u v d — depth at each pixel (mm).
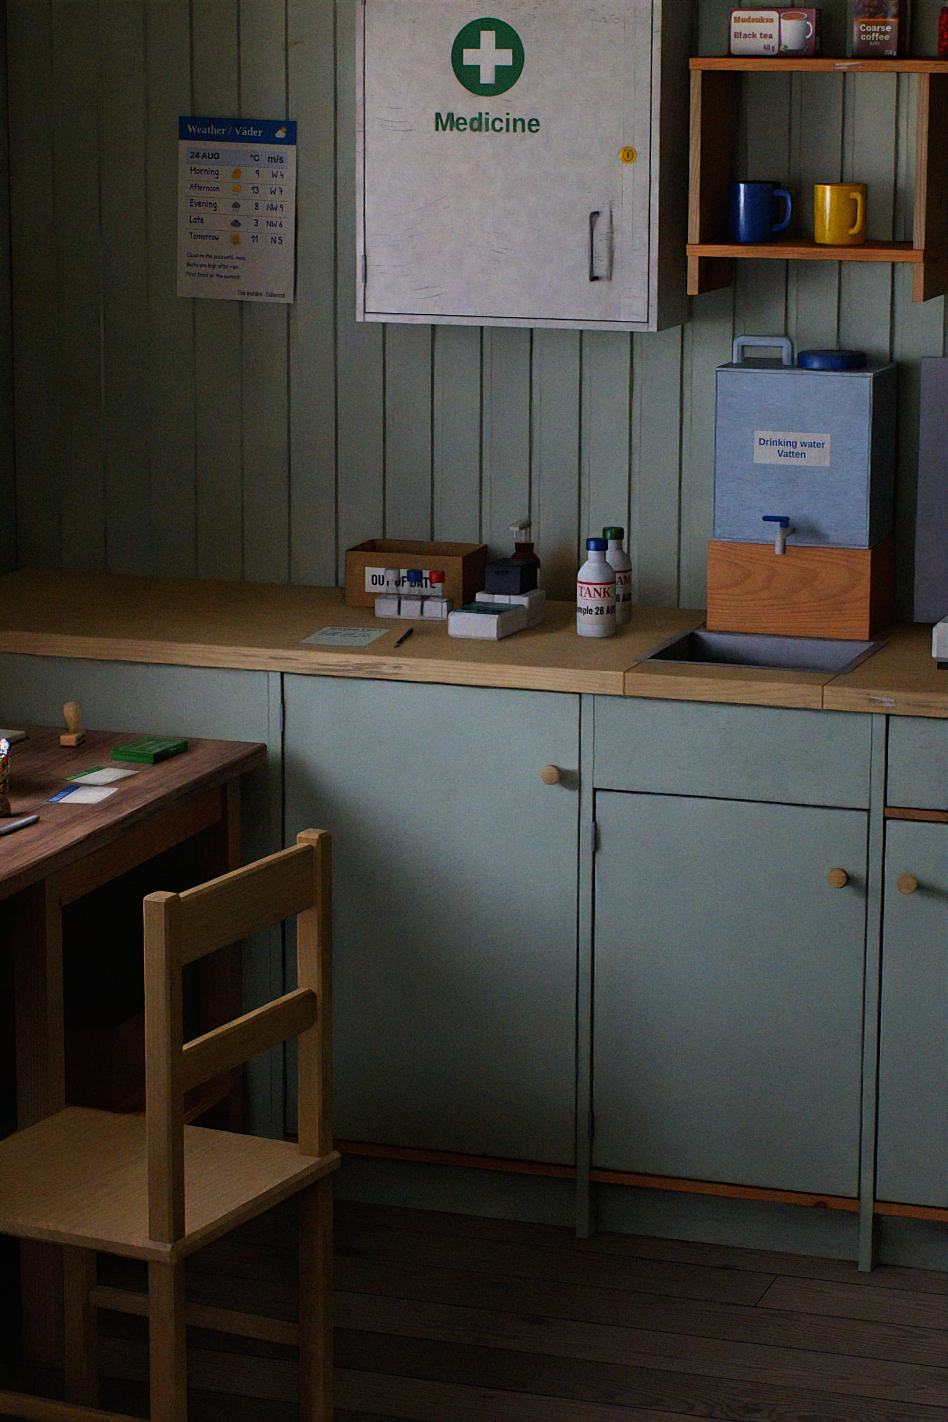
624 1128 5434
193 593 5959
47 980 4873
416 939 5490
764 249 5484
